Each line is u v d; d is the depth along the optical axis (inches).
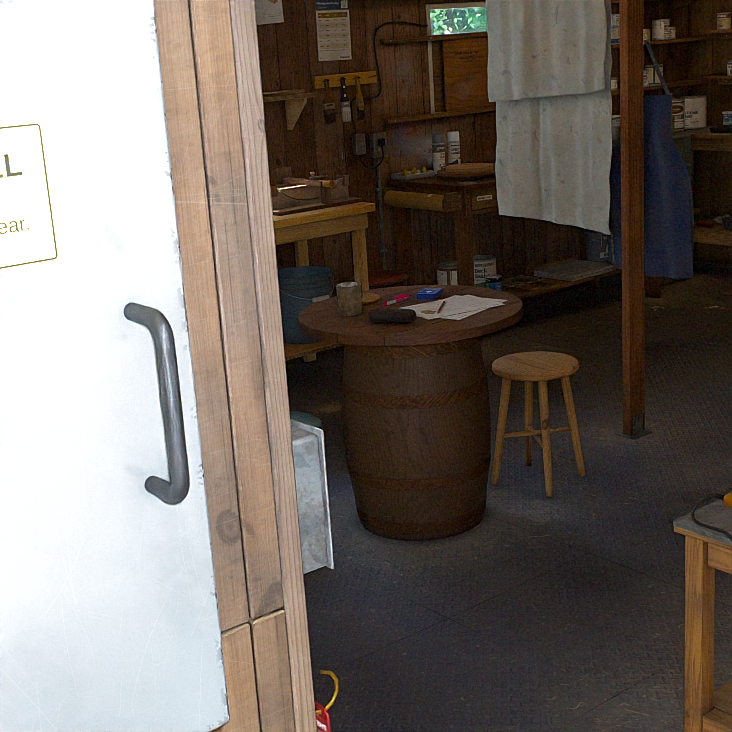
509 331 260.97
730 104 303.78
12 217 23.88
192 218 31.27
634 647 127.33
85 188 24.76
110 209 25.19
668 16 303.30
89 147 24.66
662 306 274.02
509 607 137.86
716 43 303.16
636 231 183.25
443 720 116.29
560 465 180.65
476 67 265.04
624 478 173.91
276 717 35.88
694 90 311.17
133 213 25.53
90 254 25.07
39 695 26.05
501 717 116.14
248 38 31.42
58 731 26.49
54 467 25.37
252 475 33.85
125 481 26.49
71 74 24.16
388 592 143.54
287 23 233.52
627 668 123.33
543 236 288.24
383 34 248.44
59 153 24.28
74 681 26.53
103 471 26.11
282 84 235.13
